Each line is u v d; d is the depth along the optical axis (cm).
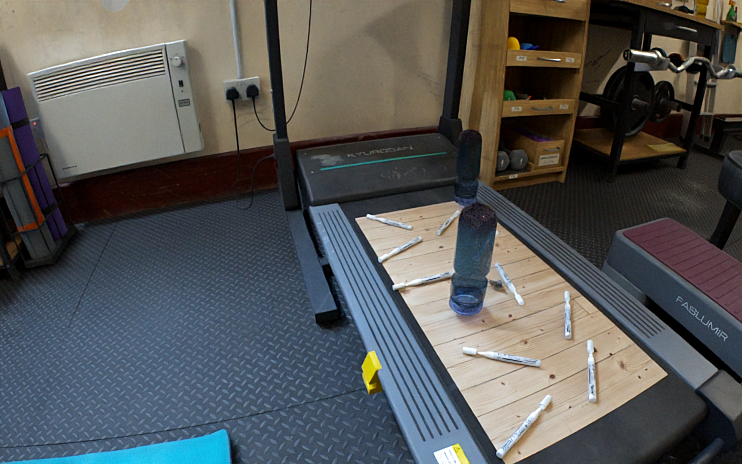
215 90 144.0
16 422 61.6
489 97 143.2
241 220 143.4
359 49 154.9
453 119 151.7
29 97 116.8
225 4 129.4
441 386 61.4
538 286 83.7
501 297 81.1
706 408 50.7
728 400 49.6
